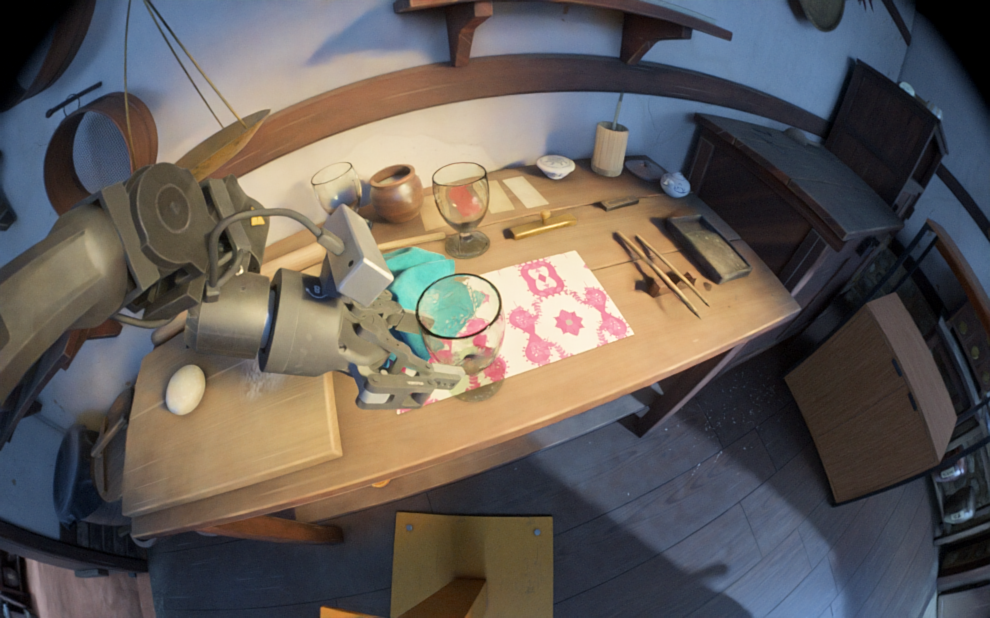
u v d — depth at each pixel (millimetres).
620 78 508
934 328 658
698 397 1146
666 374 403
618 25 398
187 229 107
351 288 169
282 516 1000
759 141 524
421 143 565
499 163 664
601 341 411
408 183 494
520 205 562
